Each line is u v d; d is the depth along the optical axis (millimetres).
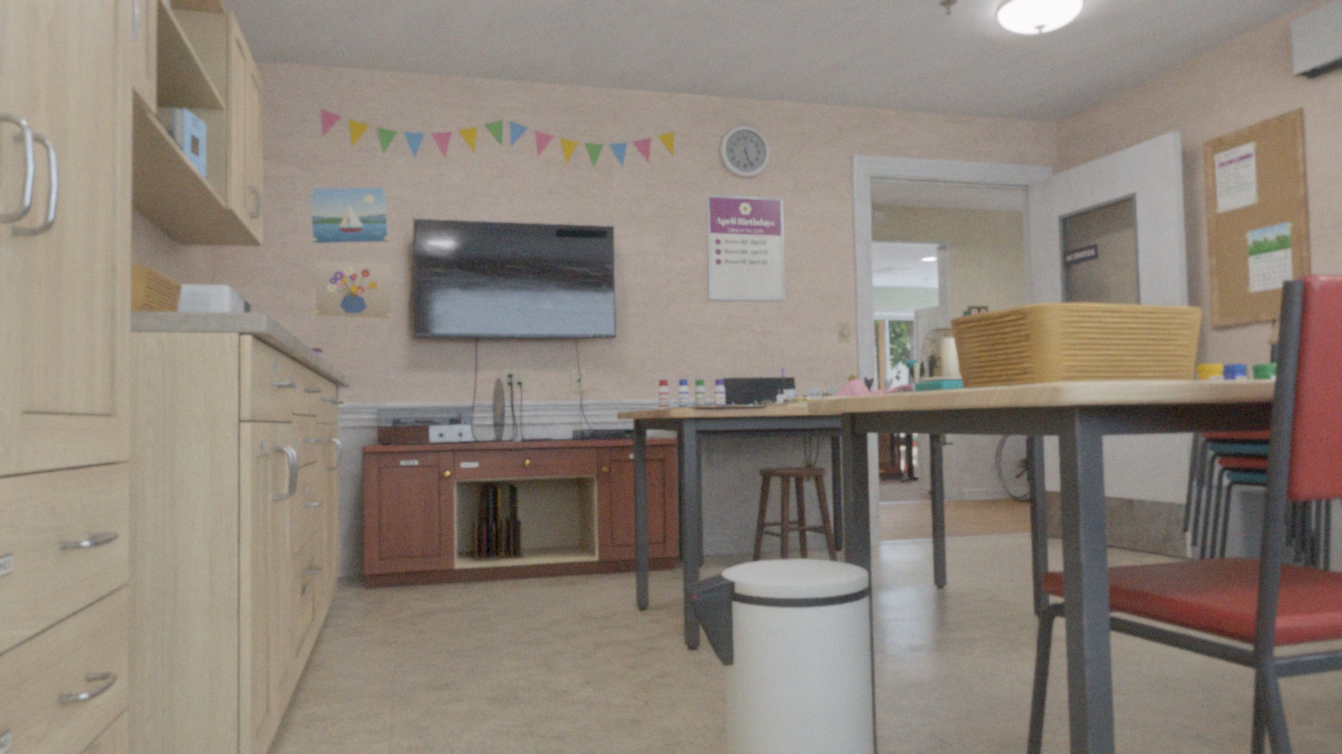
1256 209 4341
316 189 4559
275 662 1891
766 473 4545
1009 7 3978
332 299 4554
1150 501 4735
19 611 957
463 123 4761
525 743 2100
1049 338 1294
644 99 5019
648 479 4447
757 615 1606
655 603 3685
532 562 4298
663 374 4972
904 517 6654
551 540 4736
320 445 2968
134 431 1567
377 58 4514
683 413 2889
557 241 4690
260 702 1746
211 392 1601
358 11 4000
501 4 3959
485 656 2895
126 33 1336
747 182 5150
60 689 1067
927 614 3384
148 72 2184
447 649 2994
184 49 2684
